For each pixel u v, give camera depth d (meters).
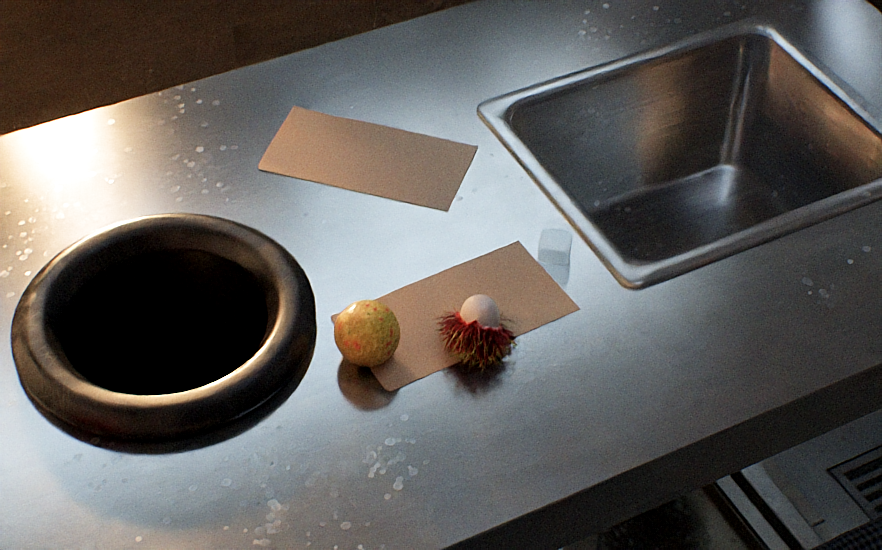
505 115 1.314
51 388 1.057
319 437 1.054
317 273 1.174
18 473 1.028
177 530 0.995
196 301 1.224
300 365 1.103
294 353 1.089
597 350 1.117
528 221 1.220
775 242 1.205
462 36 1.407
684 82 1.412
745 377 1.099
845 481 2.094
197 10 2.362
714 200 1.464
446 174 1.261
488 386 1.090
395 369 1.100
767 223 1.214
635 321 1.140
